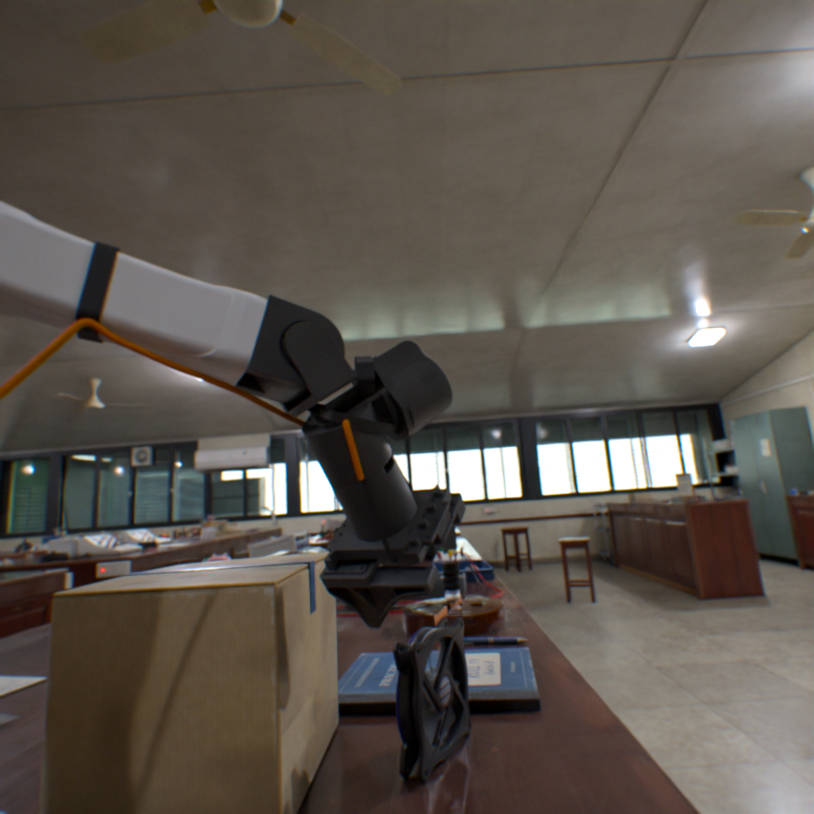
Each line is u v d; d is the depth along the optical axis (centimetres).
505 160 293.4
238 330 35.2
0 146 254.4
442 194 322.1
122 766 41.8
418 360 43.2
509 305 521.8
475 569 158.2
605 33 215.2
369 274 427.9
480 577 158.1
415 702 48.8
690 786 198.6
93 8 189.3
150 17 160.2
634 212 359.6
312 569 54.3
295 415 41.6
